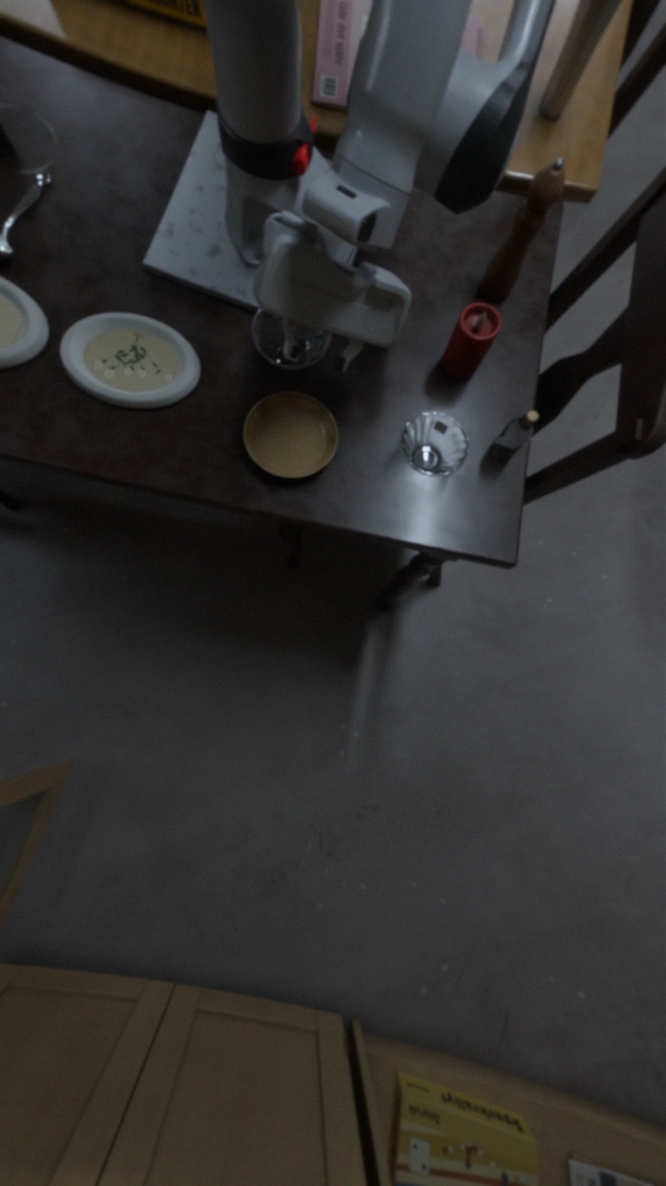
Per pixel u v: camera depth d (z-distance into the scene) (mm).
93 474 699
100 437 714
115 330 751
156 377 736
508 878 1291
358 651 1410
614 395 1707
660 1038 1242
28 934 1190
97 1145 803
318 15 931
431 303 822
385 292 586
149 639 1374
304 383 766
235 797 1286
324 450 732
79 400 726
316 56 911
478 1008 1220
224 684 1357
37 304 760
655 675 1462
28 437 705
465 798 1331
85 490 1474
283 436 735
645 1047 1235
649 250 695
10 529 1426
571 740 1394
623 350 679
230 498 706
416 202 870
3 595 1377
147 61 875
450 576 1494
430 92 459
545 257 861
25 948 1184
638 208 734
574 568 1532
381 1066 1105
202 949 1203
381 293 588
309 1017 1128
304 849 1268
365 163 483
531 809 1338
